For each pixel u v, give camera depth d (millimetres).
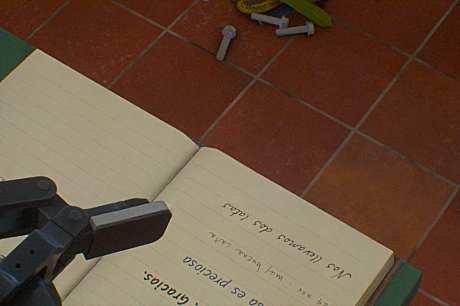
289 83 2114
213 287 772
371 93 2095
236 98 2091
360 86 2107
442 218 1907
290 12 2239
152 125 874
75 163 850
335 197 1940
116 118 879
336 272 778
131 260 786
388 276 794
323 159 1994
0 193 389
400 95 2091
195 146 867
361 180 1963
